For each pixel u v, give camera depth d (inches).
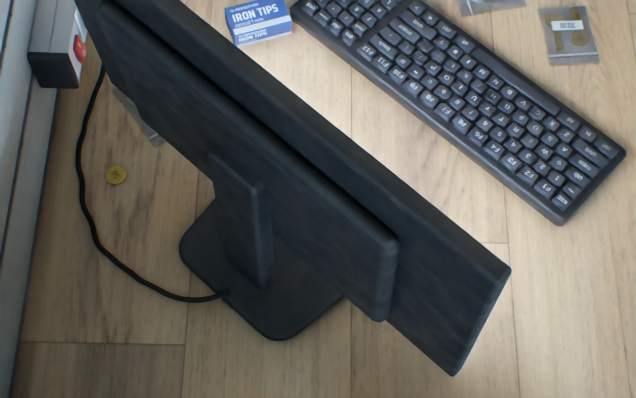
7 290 38.92
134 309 41.62
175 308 41.69
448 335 32.72
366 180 27.14
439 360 36.12
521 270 42.85
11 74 38.77
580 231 43.75
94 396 39.94
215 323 41.44
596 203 44.39
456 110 45.45
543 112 45.50
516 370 40.86
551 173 43.98
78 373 40.34
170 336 41.14
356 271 32.08
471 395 40.34
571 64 47.70
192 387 40.20
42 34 41.29
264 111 29.25
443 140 45.64
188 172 44.57
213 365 40.63
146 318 41.46
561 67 47.61
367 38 47.22
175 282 42.21
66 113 45.78
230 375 40.46
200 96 30.64
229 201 35.13
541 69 47.53
